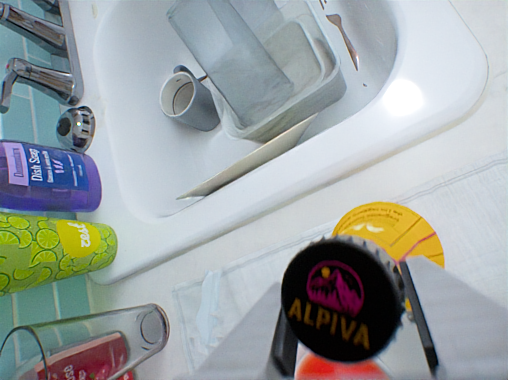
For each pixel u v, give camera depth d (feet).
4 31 1.725
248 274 1.054
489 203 0.768
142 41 1.793
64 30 1.664
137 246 1.288
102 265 1.300
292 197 1.006
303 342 0.214
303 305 0.216
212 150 1.912
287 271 0.226
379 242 0.281
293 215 1.026
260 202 1.025
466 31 0.788
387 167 0.898
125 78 1.720
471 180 0.792
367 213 0.467
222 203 1.099
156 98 1.871
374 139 0.866
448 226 0.805
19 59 1.391
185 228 1.170
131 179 1.438
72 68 1.595
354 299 0.199
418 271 0.231
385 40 1.106
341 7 1.533
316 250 0.216
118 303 1.396
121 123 1.543
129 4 1.603
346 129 0.908
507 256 0.740
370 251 0.210
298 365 0.788
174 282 1.247
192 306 1.186
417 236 0.424
